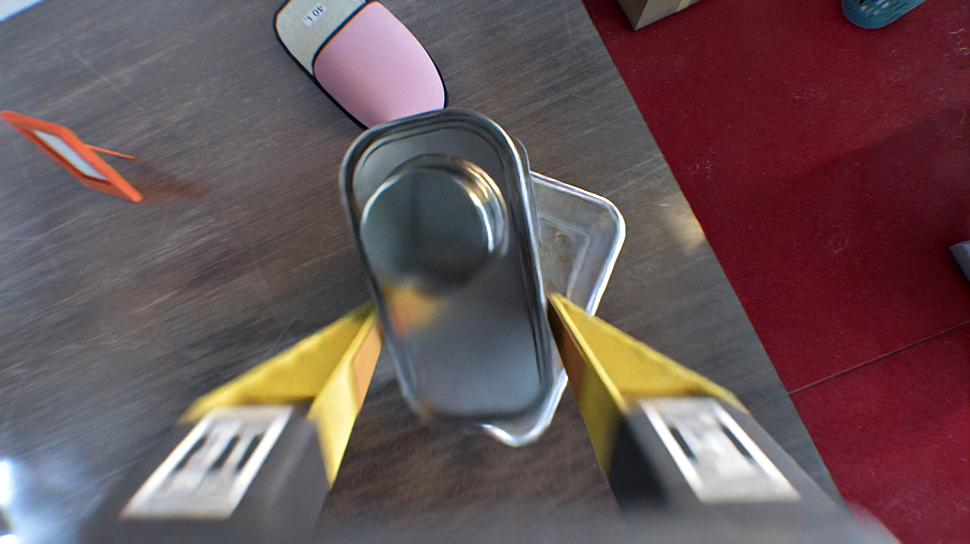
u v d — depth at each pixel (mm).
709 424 75
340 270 429
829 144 1215
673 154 1260
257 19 480
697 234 395
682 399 91
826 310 1157
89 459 431
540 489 380
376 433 403
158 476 63
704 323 384
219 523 59
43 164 486
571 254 405
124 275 455
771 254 1192
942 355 1111
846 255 1170
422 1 460
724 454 68
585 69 429
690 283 390
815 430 1120
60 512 427
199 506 58
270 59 471
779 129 1236
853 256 1168
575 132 422
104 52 497
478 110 436
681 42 1304
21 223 478
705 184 1238
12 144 494
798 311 1164
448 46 449
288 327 427
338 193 441
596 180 413
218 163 461
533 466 384
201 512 57
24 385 450
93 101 490
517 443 322
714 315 384
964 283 1128
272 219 445
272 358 424
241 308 435
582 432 383
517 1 448
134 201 460
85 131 485
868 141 1204
